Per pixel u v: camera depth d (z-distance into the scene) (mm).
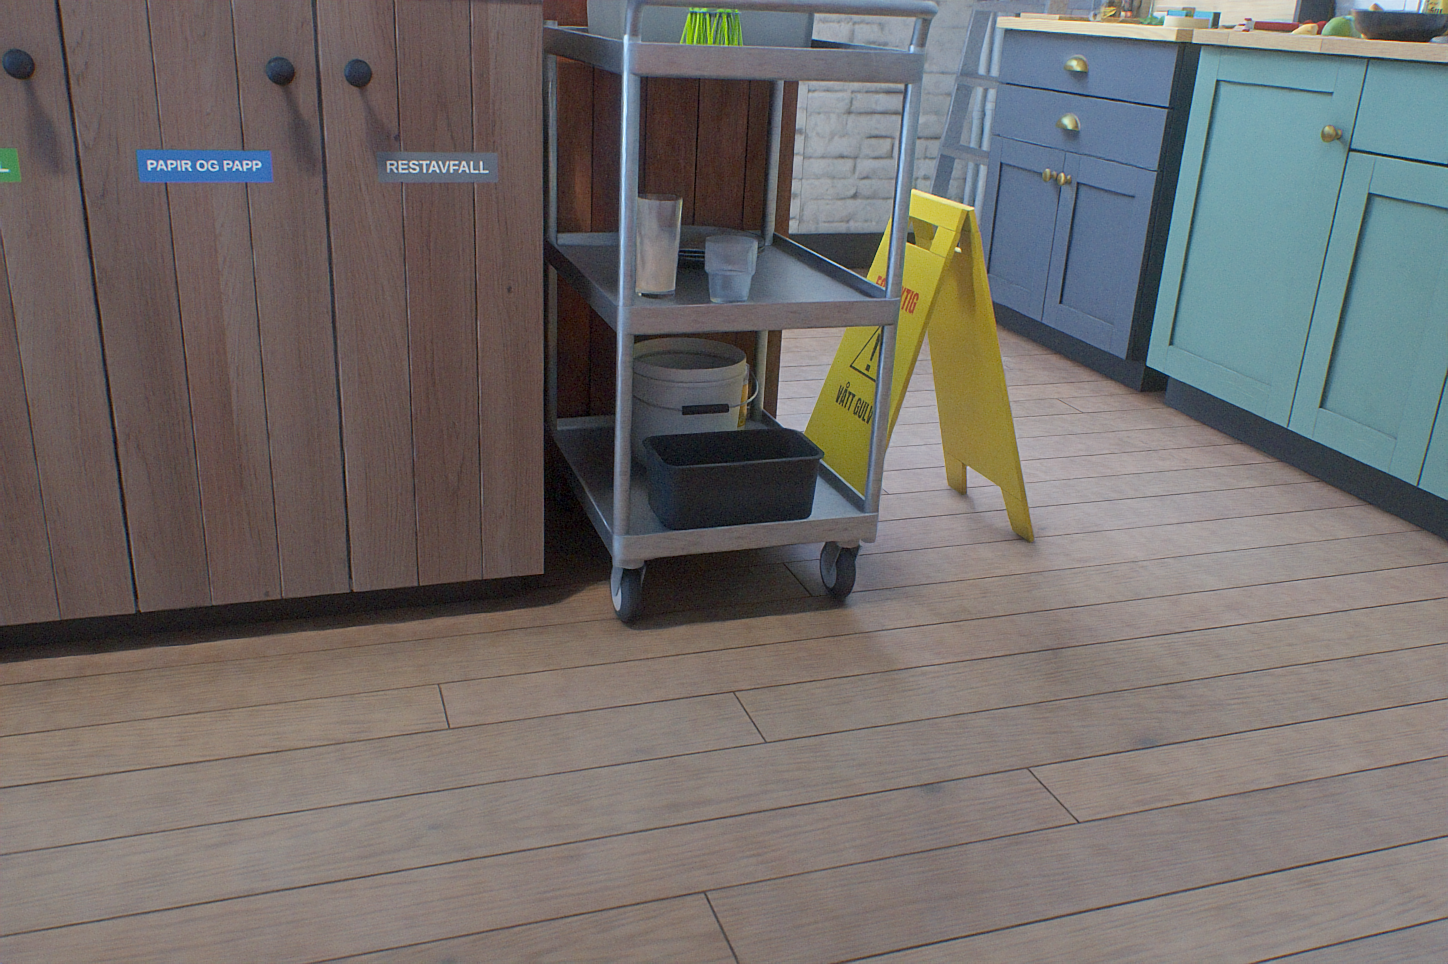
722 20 1750
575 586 2086
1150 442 2931
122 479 1748
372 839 1450
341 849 1431
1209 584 2211
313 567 1853
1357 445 2554
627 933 1326
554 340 2272
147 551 1768
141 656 1809
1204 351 2974
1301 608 2138
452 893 1371
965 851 1480
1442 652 2012
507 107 1708
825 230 4592
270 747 1612
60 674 1753
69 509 1714
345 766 1582
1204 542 2388
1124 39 3158
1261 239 2775
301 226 1679
